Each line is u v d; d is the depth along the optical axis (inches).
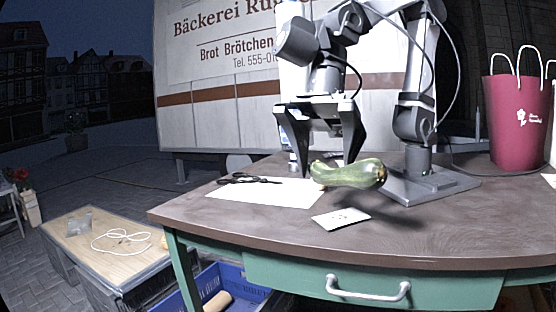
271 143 109.73
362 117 93.29
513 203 15.73
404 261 12.73
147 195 125.06
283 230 16.87
